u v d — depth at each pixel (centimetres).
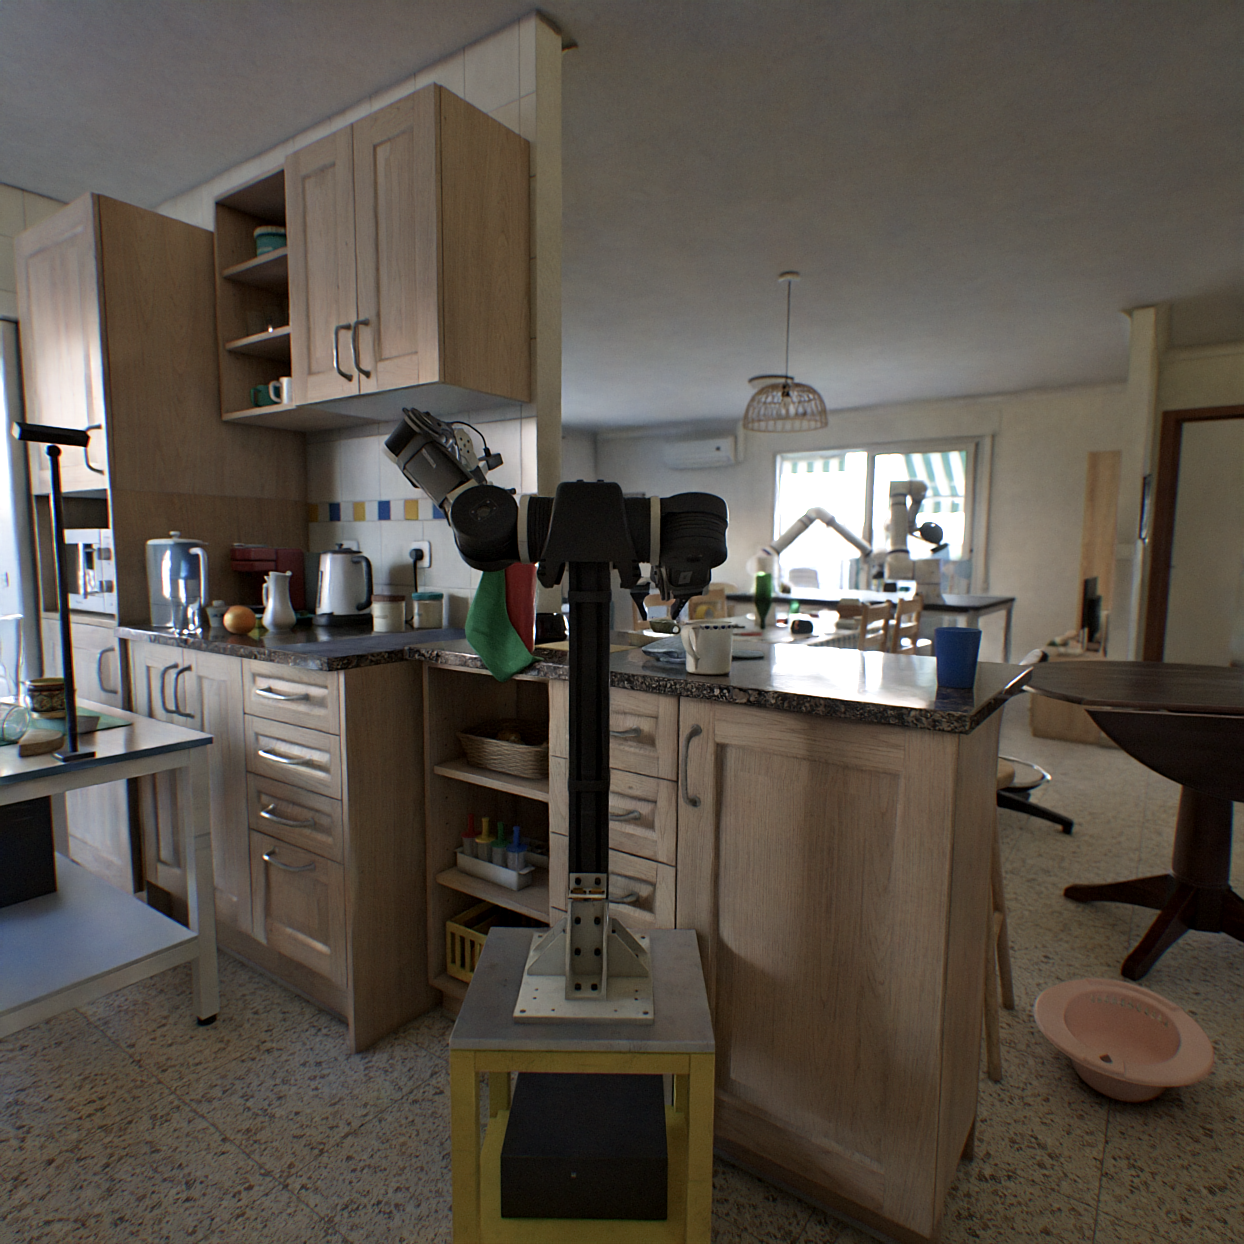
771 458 796.8
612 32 205.1
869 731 117.1
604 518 110.5
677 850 139.8
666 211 313.2
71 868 218.8
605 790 117.0
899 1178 120.1
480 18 200.1
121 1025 185.4
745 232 333.2
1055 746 459.1
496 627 155.6
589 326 476.1
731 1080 136.7
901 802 115.3
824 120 246.1
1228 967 215.7
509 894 172.9
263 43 210.9
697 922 137.9
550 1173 114.7
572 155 269.2
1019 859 289.9
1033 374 595.2
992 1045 169.0
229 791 199.4
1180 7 194.3
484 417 218.0
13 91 234.6
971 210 310.1
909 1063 117.7
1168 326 462.8
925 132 252.7
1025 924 239.4
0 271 294.8
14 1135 150.8
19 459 251.3
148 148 267.4
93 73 225.2
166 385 230.0
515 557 118.8
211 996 185.8
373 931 176.9
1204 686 220.7
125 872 234.2
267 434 256.3
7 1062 172.0
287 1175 141.7
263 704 185.5
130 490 224.0
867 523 747.2
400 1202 136.0
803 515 609.4
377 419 237.1
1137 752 197.0
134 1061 172.5
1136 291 404.7
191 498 238.0
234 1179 140.7
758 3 193.8
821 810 122.7
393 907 181.2
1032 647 671.7
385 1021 181.5
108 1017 188.5
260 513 256.1
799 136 255.7
